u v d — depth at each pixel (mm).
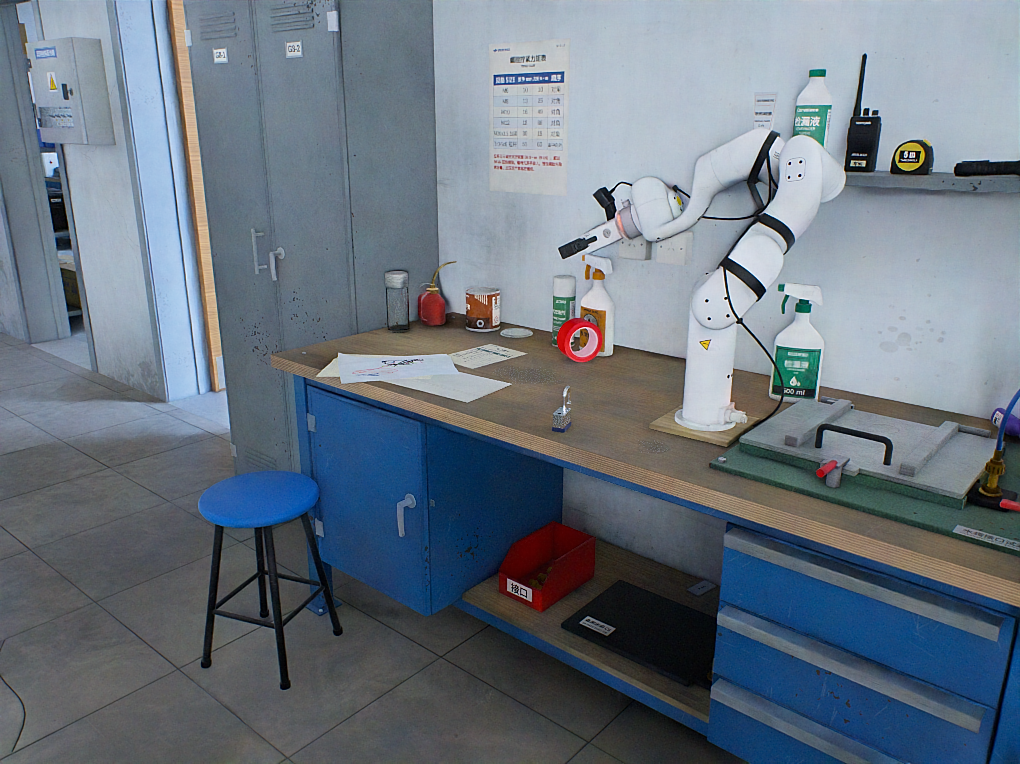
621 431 1709
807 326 1837
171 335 4287
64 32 4162
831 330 1965
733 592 1514
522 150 2443
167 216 4145
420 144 2614
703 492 1453
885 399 1911
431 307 2583
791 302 2013
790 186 1533
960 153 1708
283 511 2066
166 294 4222
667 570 2361
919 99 1735
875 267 1867
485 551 2287
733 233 2070
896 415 1806
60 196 5858
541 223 2461
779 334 1869
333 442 2252
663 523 2420
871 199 1840
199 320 4388
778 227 1546
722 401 1680
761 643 1499
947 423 1580
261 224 2754
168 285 4220
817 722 1462
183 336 4338
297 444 2922
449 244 2734
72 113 3981
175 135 4094
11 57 5057
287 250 2691
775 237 1560
